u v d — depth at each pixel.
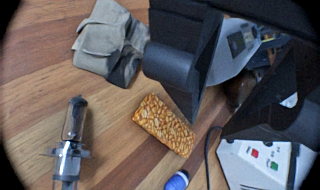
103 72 0.156
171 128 0.208
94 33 0.141
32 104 0.114
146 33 0.186
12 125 0.101
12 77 0.104
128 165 0.171
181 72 0.051
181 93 0.075
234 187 0.322
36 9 0.119
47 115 0.121
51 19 0.129
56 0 0.133
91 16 0.154
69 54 0.139
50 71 0.126
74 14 0.145
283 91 0.073
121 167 0.164
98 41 0.145
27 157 0.105
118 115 0.170
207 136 0.295
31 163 0.106
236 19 0.250
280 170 0.253
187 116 0.102
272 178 0.242
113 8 0.159
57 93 0.129
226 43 0.200
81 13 0.151
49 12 0.128
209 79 0.208
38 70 0.119
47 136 0.119
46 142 0.118
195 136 0.246
